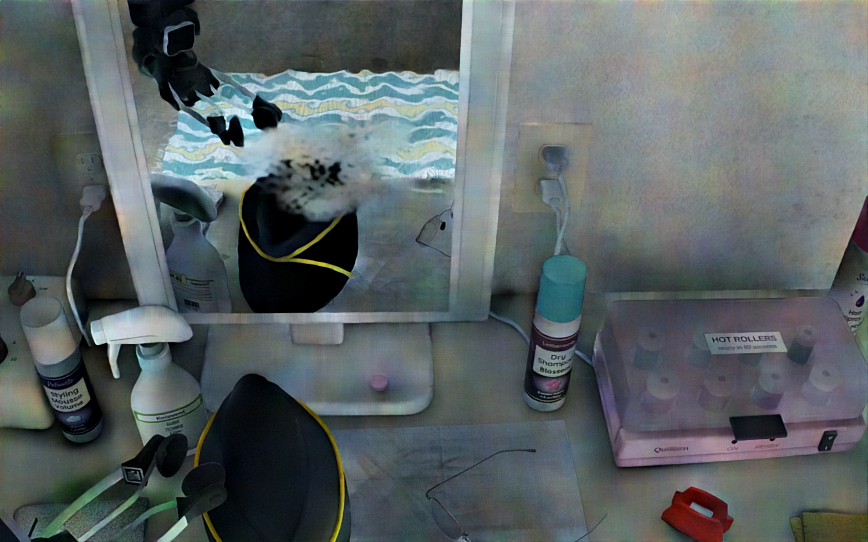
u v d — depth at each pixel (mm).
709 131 1015
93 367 1036
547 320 913
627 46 940
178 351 1061
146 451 732
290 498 778
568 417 999
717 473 940
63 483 909
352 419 992
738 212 1097
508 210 1082
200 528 878
